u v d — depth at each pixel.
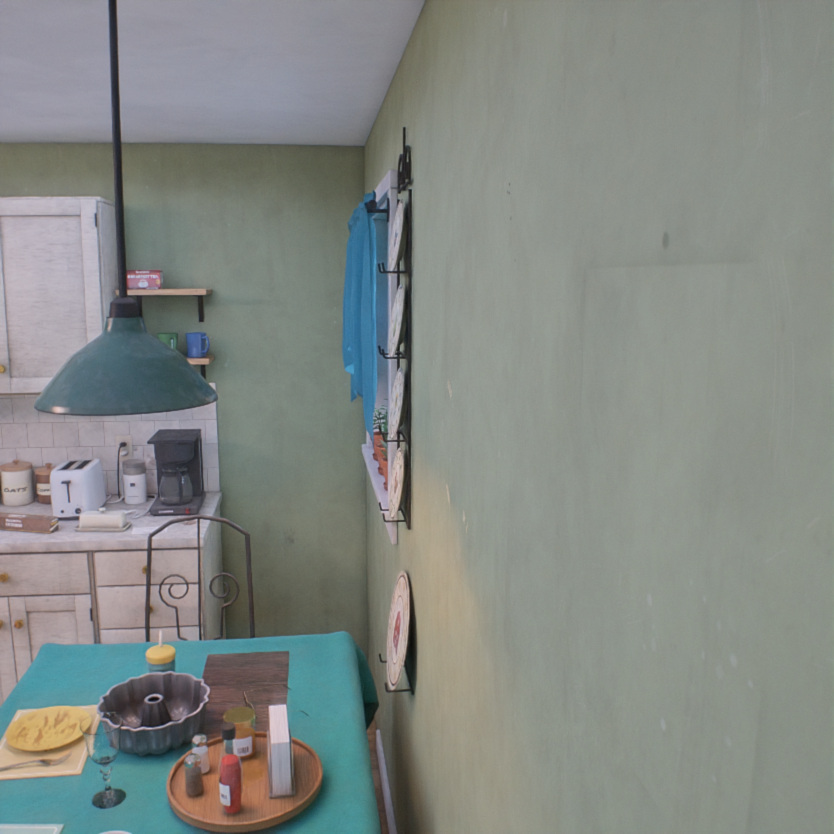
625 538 0.613
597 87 0.650
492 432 1.061
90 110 2.558
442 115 1.397
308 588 3.587
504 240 0.975
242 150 3.238
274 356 3.395
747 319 0.434
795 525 0.393
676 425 0.524
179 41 1.829
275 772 1.583
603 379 0.654
